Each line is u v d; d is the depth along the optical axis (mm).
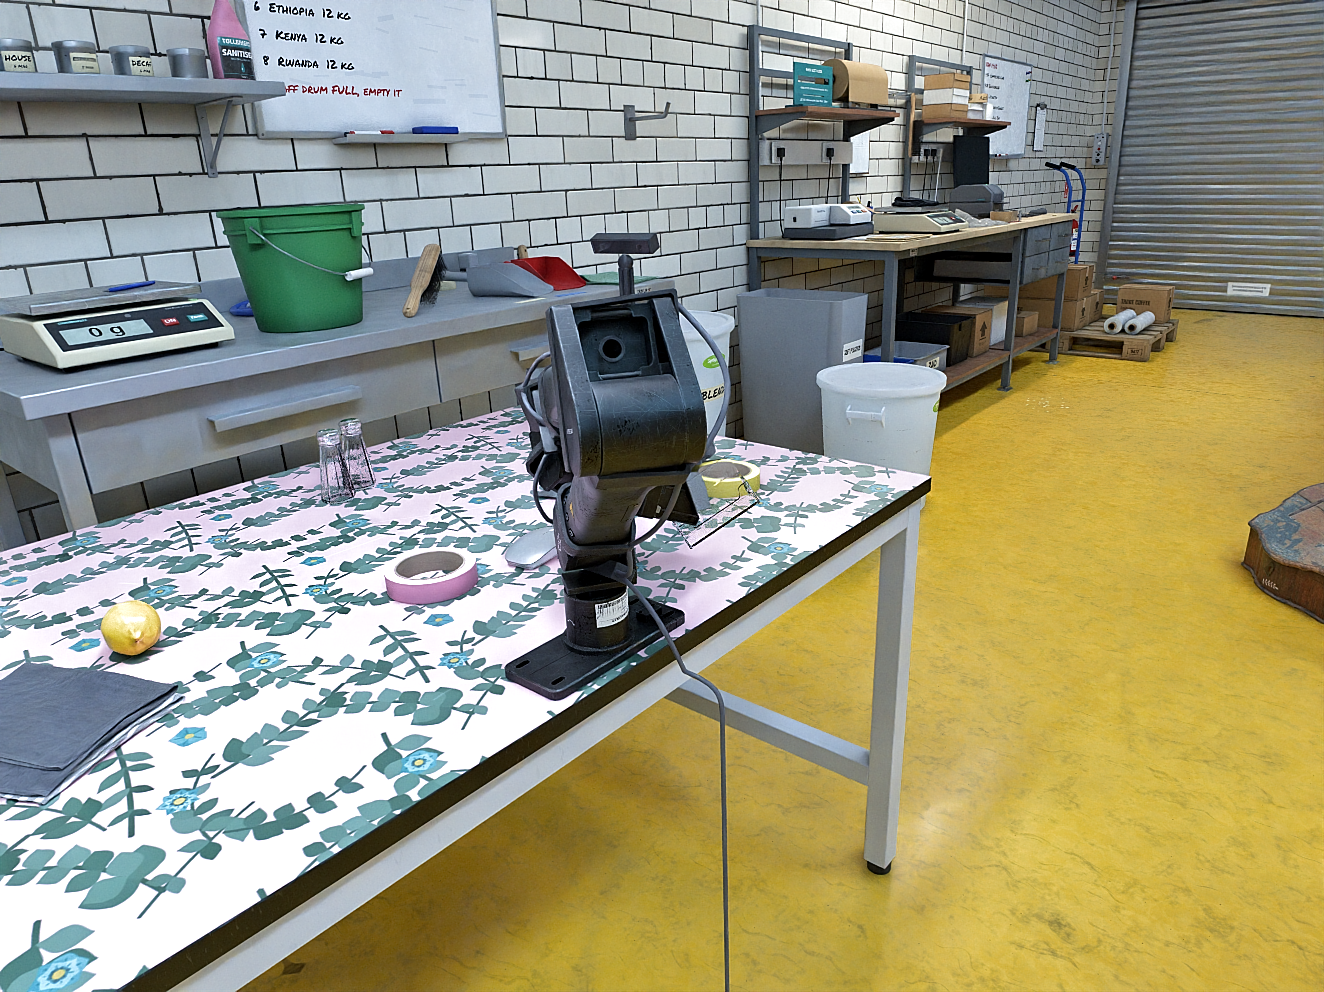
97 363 1556
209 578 1046
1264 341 5872
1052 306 5657
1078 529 2946
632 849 1615
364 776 681
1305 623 2289
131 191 1981
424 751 709
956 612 2430
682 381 577
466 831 710
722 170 3640
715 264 3728
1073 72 6795
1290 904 1421
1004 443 3890
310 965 1388
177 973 527
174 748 723
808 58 3963
